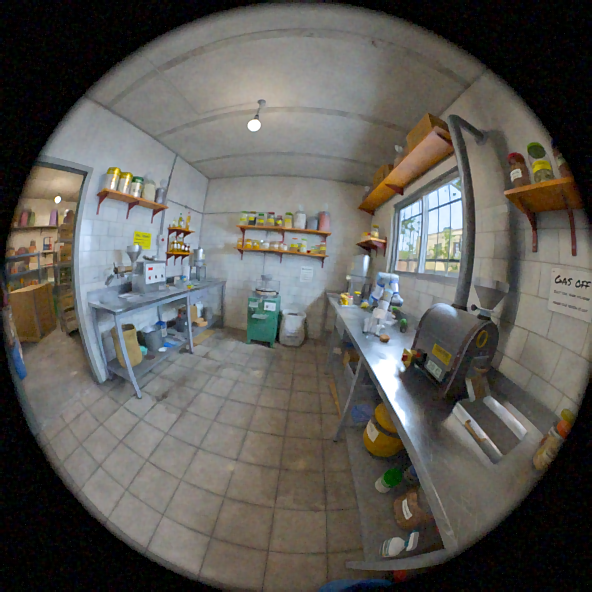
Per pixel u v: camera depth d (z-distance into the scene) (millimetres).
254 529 364
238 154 1818
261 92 764
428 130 610
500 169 338
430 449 271
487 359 405
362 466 711
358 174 2155
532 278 299
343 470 823
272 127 1287
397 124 937
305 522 444
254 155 1873
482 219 582
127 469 391
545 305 226
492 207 486
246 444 982
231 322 3072
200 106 796
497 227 482
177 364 1727
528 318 318
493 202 469
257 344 2633
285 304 2960
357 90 667
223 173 2374
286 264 2823
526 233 302
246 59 379
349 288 2860
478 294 422
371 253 2572
